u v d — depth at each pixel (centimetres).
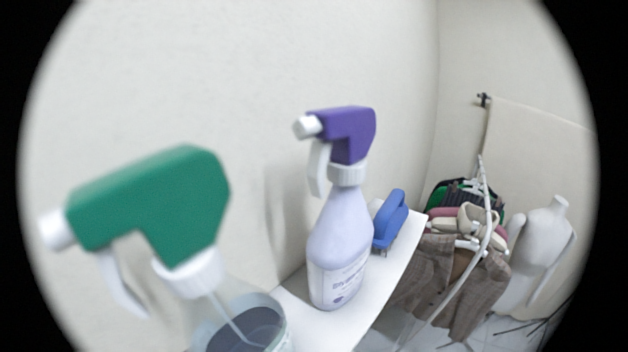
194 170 7.2
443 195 96.5
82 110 7.0
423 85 70.8
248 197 20.4
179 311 16.0
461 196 81.2
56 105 5.2
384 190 56.4
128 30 7.6
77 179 7.6
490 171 99.5
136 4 7.0
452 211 74.3
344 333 20.6
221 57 14.0
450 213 74.8
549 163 65.0
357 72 29.8
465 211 60.6
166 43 10.2
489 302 48.2
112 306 9.9
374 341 125.9
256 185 20.8
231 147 17.4
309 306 24.9
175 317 15.6
